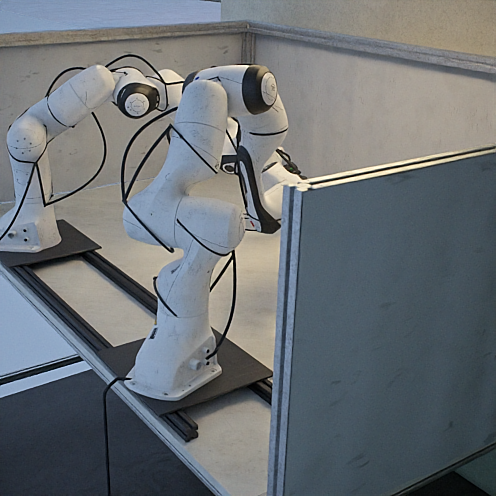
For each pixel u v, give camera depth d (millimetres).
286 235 1041
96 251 2368
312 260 1043
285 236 1043
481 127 2283
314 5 2905
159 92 2181
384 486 1343
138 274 2210
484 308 1316
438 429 1365
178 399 1546
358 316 1136
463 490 2736
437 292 1228
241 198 2871
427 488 2743
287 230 1038
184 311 1572
